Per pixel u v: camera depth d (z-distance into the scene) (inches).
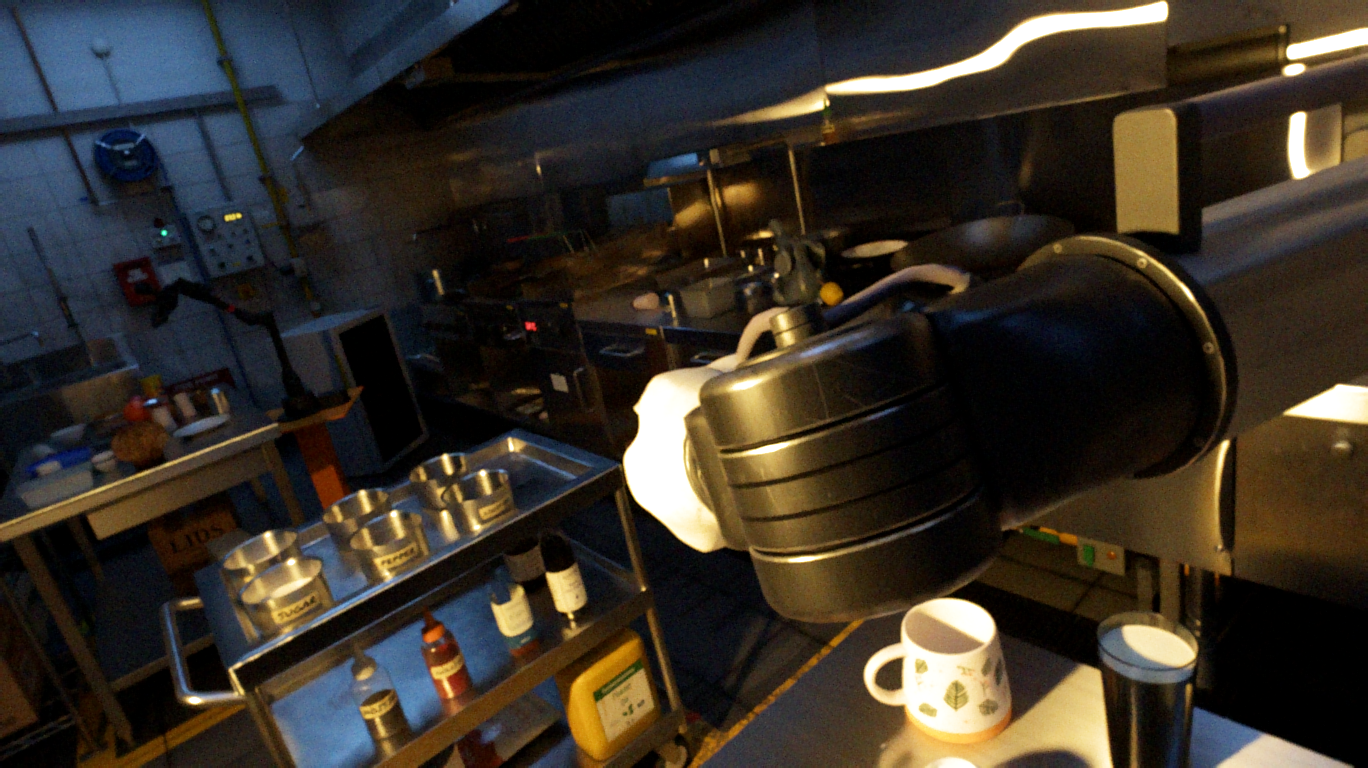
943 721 26.12
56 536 164.74
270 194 189.36
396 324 216.60
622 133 150.37
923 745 26.46
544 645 57.32
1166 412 7.94
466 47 162.58
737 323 90.25
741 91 122.39
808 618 7.37
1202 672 60.59
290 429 112.68
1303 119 66.22
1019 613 76.33
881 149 100.93
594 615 59.77
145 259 173.85
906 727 27.39
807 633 80.63
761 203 121.56
